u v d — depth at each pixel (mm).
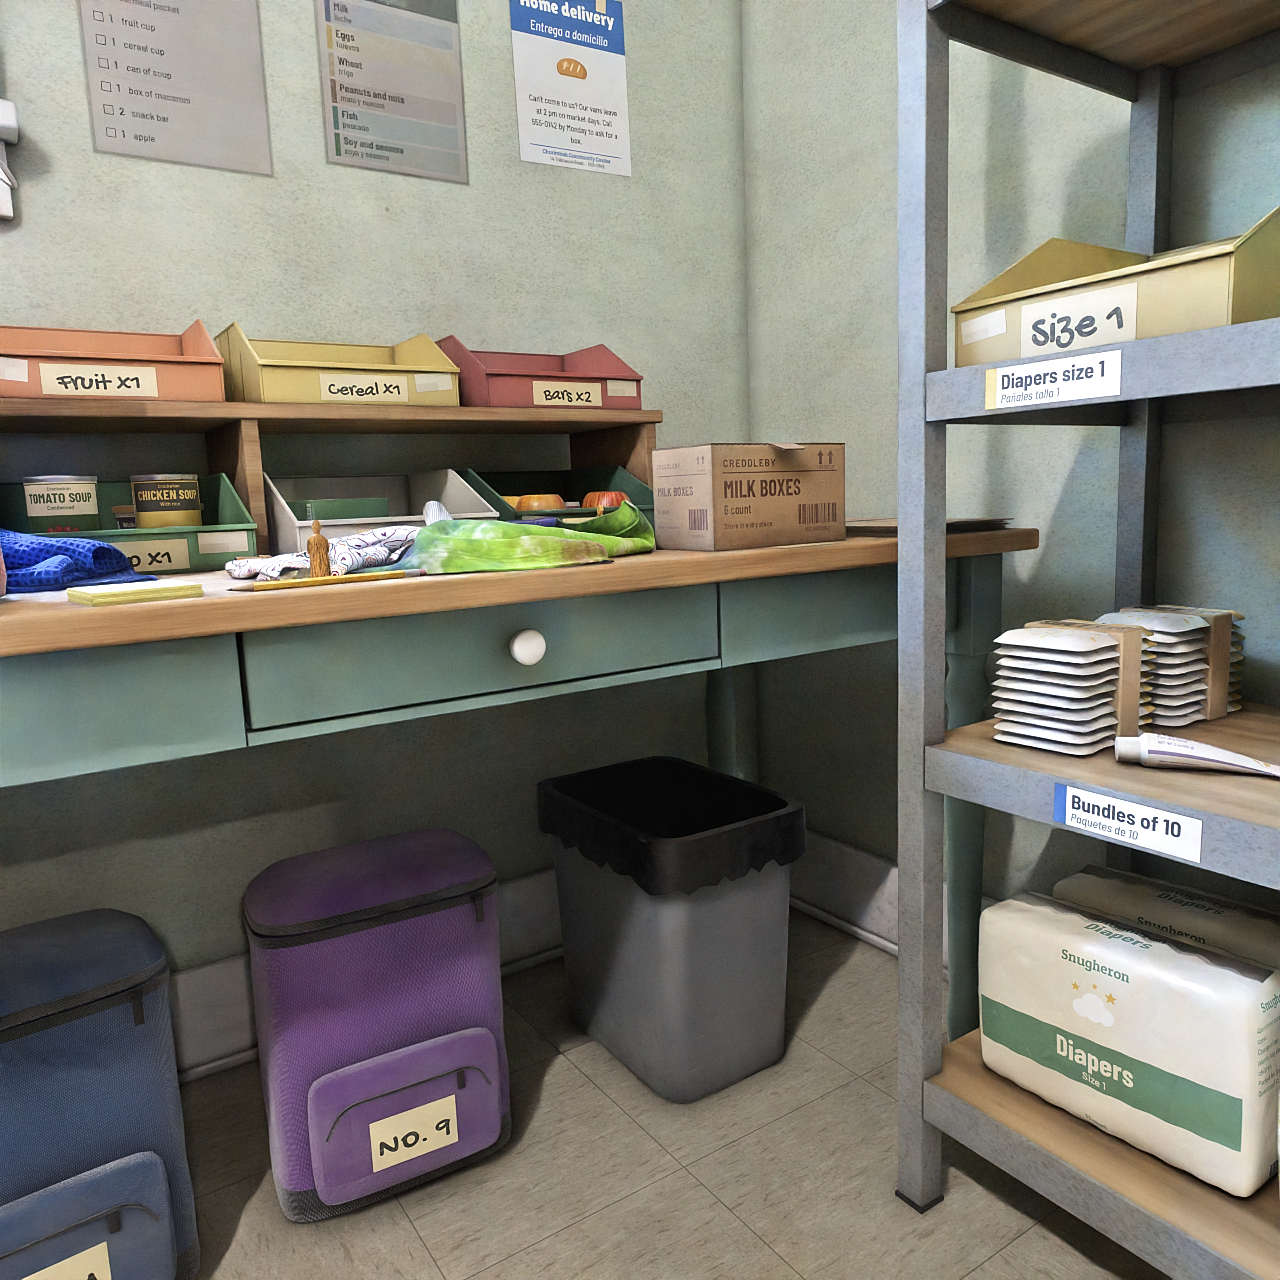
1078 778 885
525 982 1641
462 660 892
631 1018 1347
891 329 1568
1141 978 909
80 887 1312
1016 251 1368
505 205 1555
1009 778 926
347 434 1451
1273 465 1126
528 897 1685
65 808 1293
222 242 1331
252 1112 1316
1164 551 1242
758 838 1276
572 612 952
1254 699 1172
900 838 1049
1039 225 1335
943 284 956
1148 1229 858
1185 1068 882
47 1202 896
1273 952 936
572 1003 1499
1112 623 1086
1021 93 1335
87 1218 913
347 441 1452
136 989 954
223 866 1413
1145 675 1014
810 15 1636
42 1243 890
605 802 1551
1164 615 1078
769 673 1916
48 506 981
